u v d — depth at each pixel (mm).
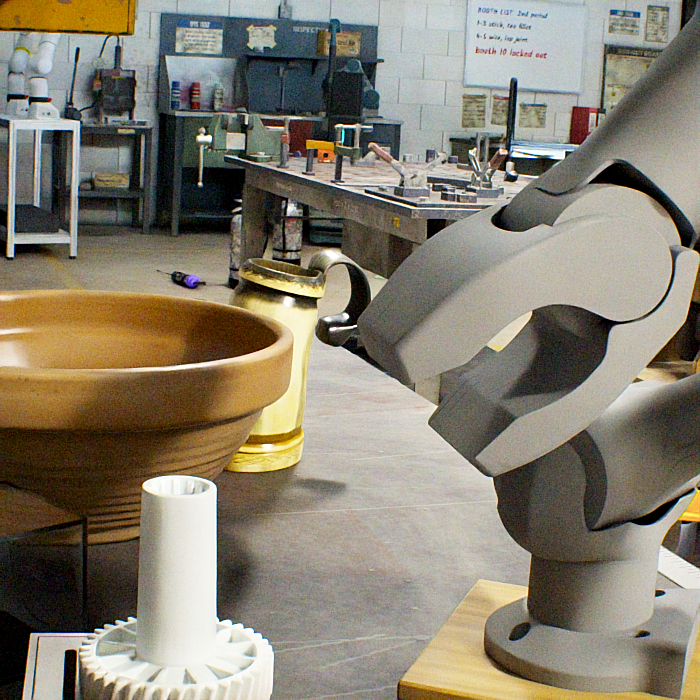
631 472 630
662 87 563
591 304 547
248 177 5247
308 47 10535
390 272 4861
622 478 629
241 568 822
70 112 9712
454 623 726
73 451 771
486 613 742
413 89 10916
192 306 995
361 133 9503
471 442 571
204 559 550
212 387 787
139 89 10189
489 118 11184
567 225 541
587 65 11389
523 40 11137
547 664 654
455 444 580
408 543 884
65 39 9930
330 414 1214
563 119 11411
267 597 778
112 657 556
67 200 10172
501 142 10633
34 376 744
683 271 554
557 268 539
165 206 10247
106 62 10066
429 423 613
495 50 11072
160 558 544
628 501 639
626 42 11469
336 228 9603
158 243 9390
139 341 1007
